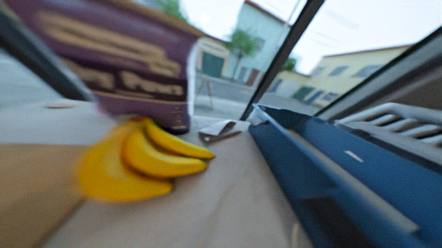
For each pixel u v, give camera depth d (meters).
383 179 0.205
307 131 0.373
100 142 0.110
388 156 0.208
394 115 0.309
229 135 0.288
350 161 0.253
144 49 0.102
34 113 0.194
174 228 0.108
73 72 0.107
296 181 0.146
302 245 0.121
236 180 0.176
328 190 0.093
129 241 0.093
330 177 0.094
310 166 0.125
